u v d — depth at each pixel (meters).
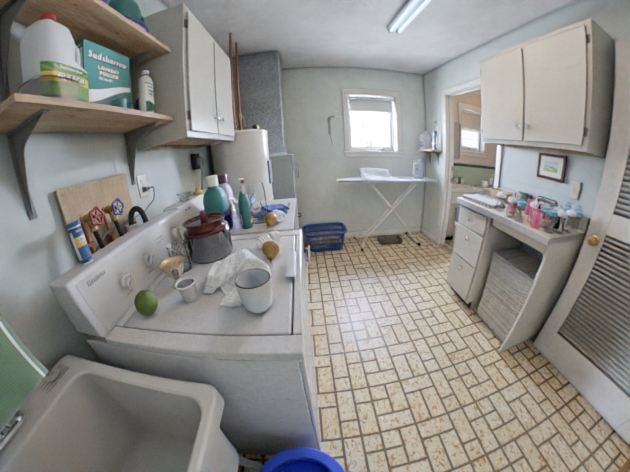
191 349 0.391
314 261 2.657
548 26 0.594
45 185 0.351
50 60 0.201
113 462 0.285
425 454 0.673
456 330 1.410
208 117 0.984
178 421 0.390
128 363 0.415
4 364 0.111
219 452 0.312
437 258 2.479
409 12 0.980
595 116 0.485
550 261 0.809
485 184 2.841
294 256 0.738
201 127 0.913
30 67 0.175
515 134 1.010
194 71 0.757
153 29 0.570
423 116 2.584
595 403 0.480
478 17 0.865
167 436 0.428
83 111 0.329
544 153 0.989
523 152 1.196
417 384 1.072
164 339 0.408
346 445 0.792
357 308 1.825
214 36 1.231
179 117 0.772
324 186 2.933
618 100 0.367
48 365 0.294
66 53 0.231
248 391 0.452
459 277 1.647
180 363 0.405
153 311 0.476
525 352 1.031
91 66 0.354
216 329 0.455
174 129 0.791
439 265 2.326
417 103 2.508
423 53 1.676
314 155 2.762
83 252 0.398
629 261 0.446
